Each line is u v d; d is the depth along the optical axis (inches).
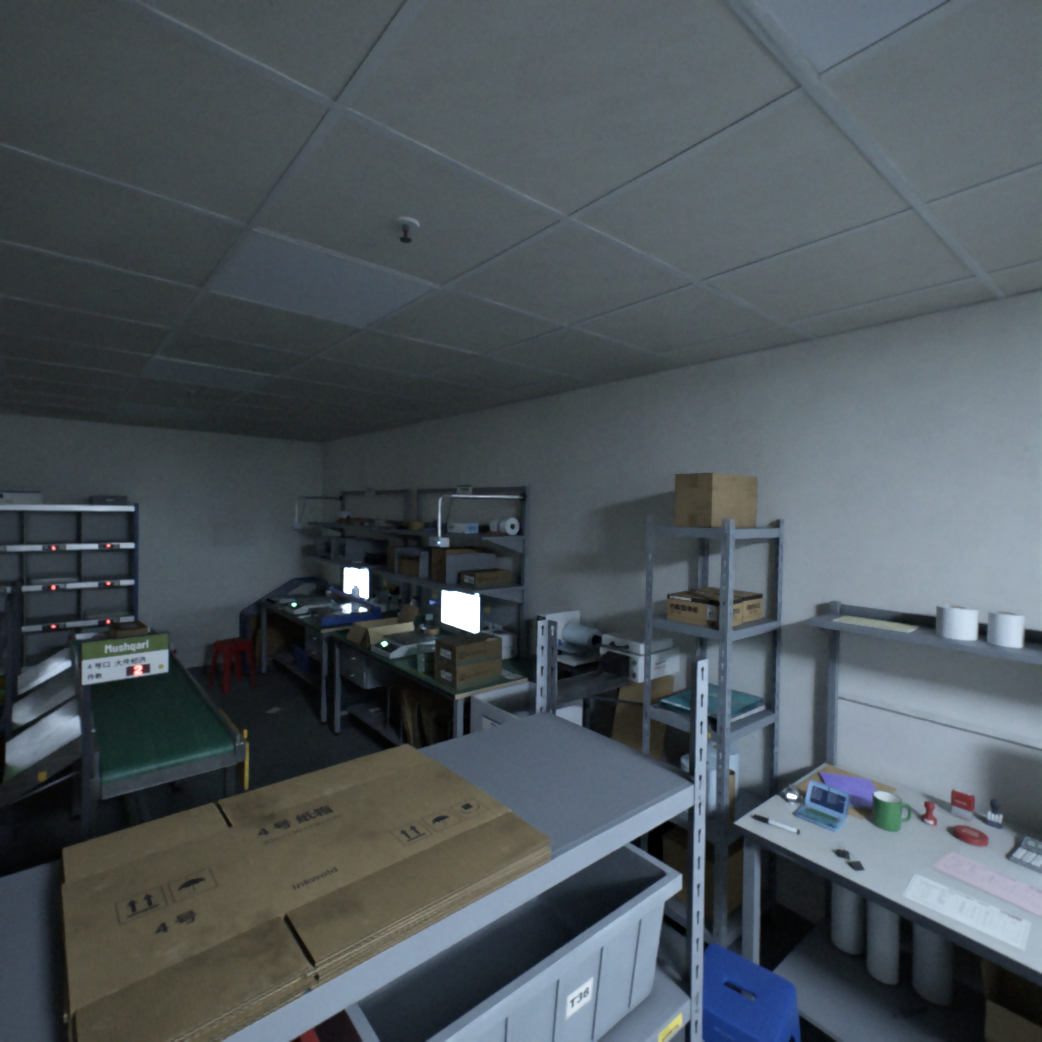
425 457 193.31
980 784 78.41
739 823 73.40
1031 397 74.28
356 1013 30.00
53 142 46.83
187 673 128.91
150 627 175.24
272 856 30.33
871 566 88.34
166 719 105.13
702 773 41.98
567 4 32.96
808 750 95.74
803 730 96.34
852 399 90.39
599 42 35.54
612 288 74.37
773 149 45.65
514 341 98.70
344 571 243.56
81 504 210.04
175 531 229.27
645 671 99.31
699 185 50.71
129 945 24.32
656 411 119.40
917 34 34.89
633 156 46.71
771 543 100.43
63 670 127.25
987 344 77.68
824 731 93.76
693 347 100.58
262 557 250.78
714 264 66.78
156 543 225.25
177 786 140.34
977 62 37.03
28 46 37.18
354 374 126.02
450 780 38.83
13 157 49.06
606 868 46.10
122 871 29.07
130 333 99.04
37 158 48.89
